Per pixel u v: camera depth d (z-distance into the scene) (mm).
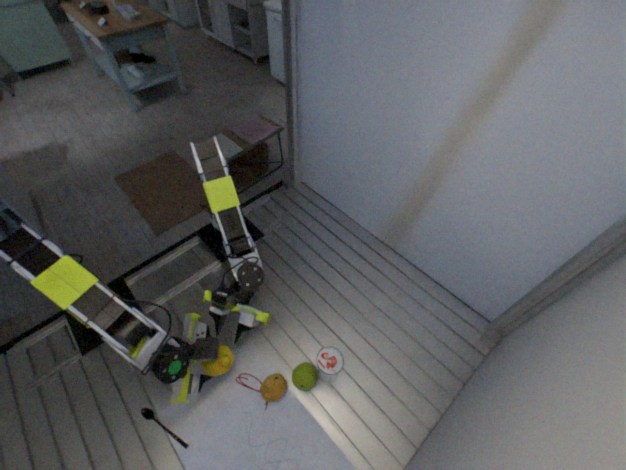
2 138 3196
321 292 990
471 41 572
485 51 563
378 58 736
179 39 4855
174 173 2778
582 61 474
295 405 788
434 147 749
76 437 754
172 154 2951
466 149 690
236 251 750
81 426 778
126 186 2673
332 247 1103
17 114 3496
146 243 2285
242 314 749
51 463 722
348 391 806
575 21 457
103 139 3150
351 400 793
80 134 3215
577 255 616
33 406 798
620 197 527
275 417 772
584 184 556
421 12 610
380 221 1062
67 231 2374
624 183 513
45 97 3737
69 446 742
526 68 531
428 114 715
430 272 1005
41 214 2494
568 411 326
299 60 931
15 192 2315
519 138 597
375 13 682
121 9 3164
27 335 922
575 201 581
